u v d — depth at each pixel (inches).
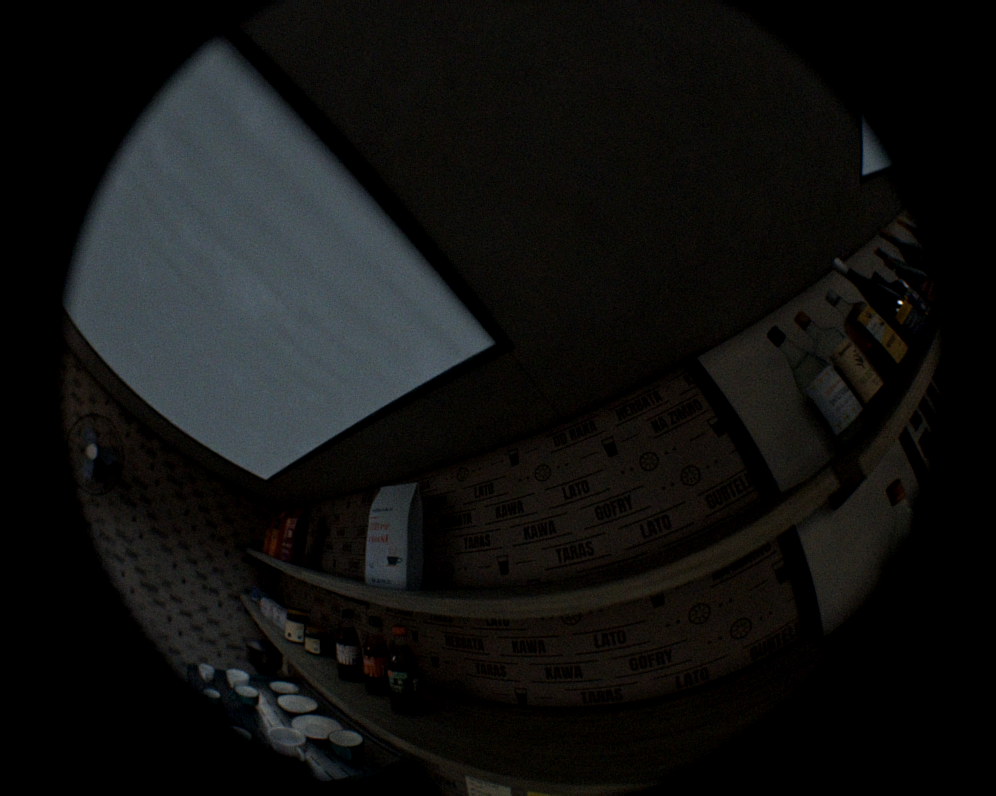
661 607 10.29
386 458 26.19
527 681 10.15
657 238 11.59
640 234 11.45
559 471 21.30
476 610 9.16
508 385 19.27
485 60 5.01
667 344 17.95
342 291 12.34
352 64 3.97
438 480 27.87
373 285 12.48
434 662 13.59
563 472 21.04
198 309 9.88
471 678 11.57
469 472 26.35
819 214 7.64
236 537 29.44
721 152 7.15
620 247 12.04
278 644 11.05
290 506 44.78
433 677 12.35
